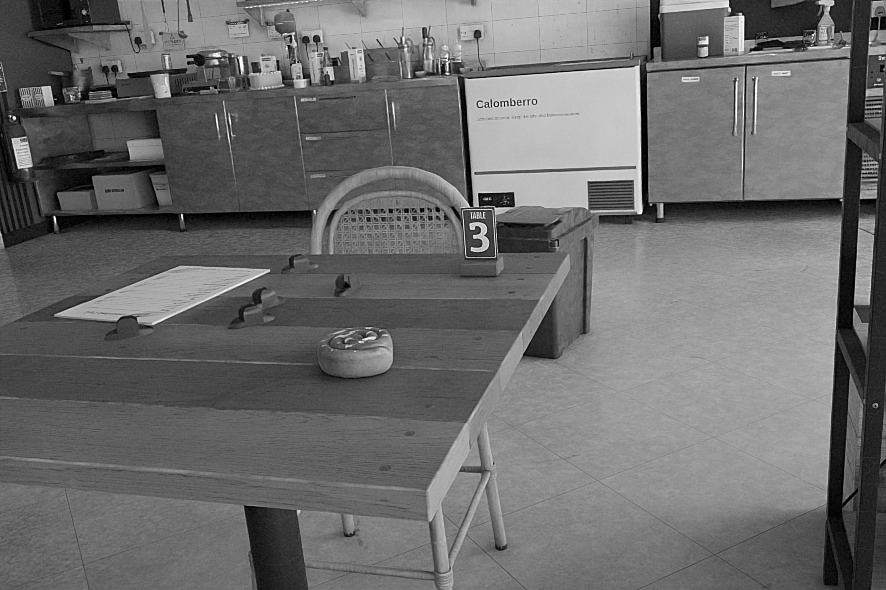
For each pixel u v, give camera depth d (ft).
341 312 4.005
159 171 20.504
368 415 2.864
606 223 16.515
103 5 19.677
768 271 12.570
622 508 6.741
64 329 4.112
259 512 4.080
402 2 18.382
